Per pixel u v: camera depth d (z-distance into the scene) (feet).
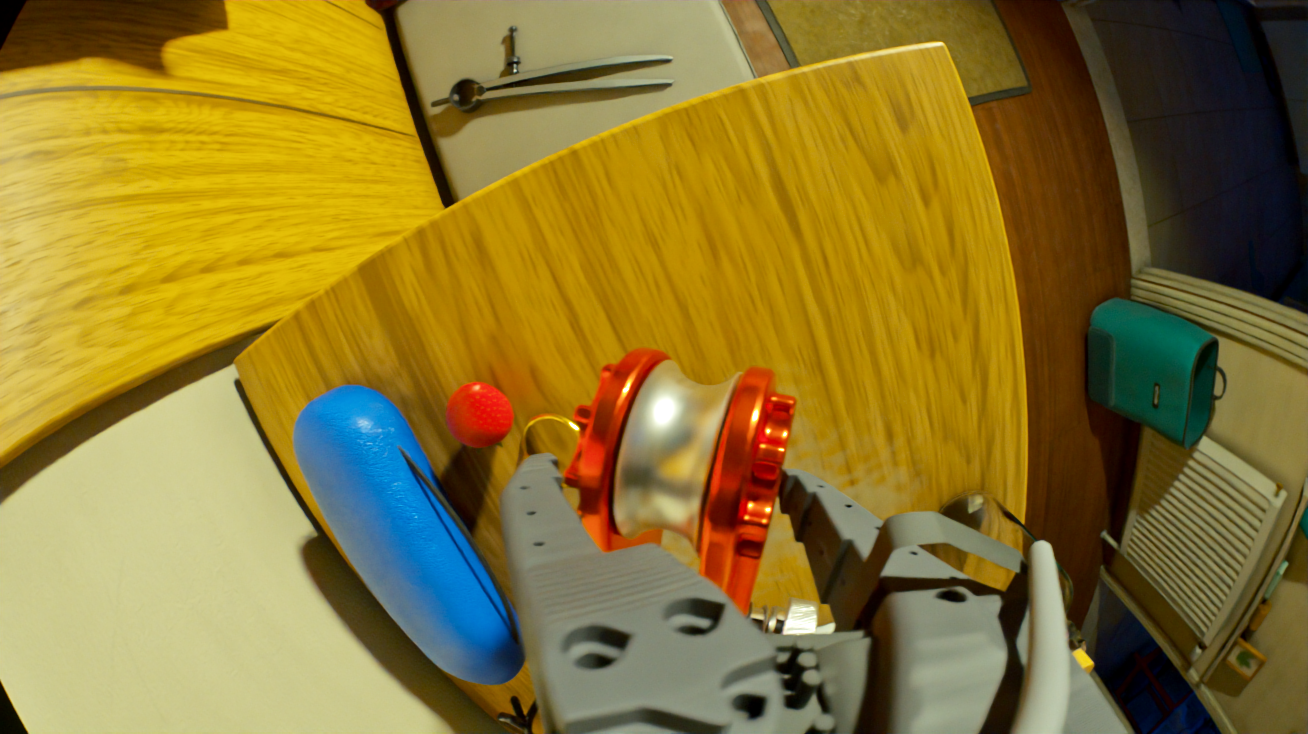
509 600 0.647
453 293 0.500
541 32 1.253
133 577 0.246
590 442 0.284
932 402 0.532
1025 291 3.032
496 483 0.577
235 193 0.560
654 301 0.501
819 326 0.506
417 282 0.496
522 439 0.555
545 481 0.294
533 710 0.651
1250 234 2.513
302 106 0.766
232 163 0.549
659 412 0.302
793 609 0.366
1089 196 2.736
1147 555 2.872
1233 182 2.353
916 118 0.428
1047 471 3.552
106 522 0.232
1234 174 2.310
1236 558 1.448
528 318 0.508
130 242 0.319
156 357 0.364
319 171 0.824
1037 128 2.609
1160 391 2.253
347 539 0.469
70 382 0.198
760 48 2.586
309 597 0.561
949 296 0.490
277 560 0.530
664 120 0.441
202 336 0.463
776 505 0.576
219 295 0.510
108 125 0.227
